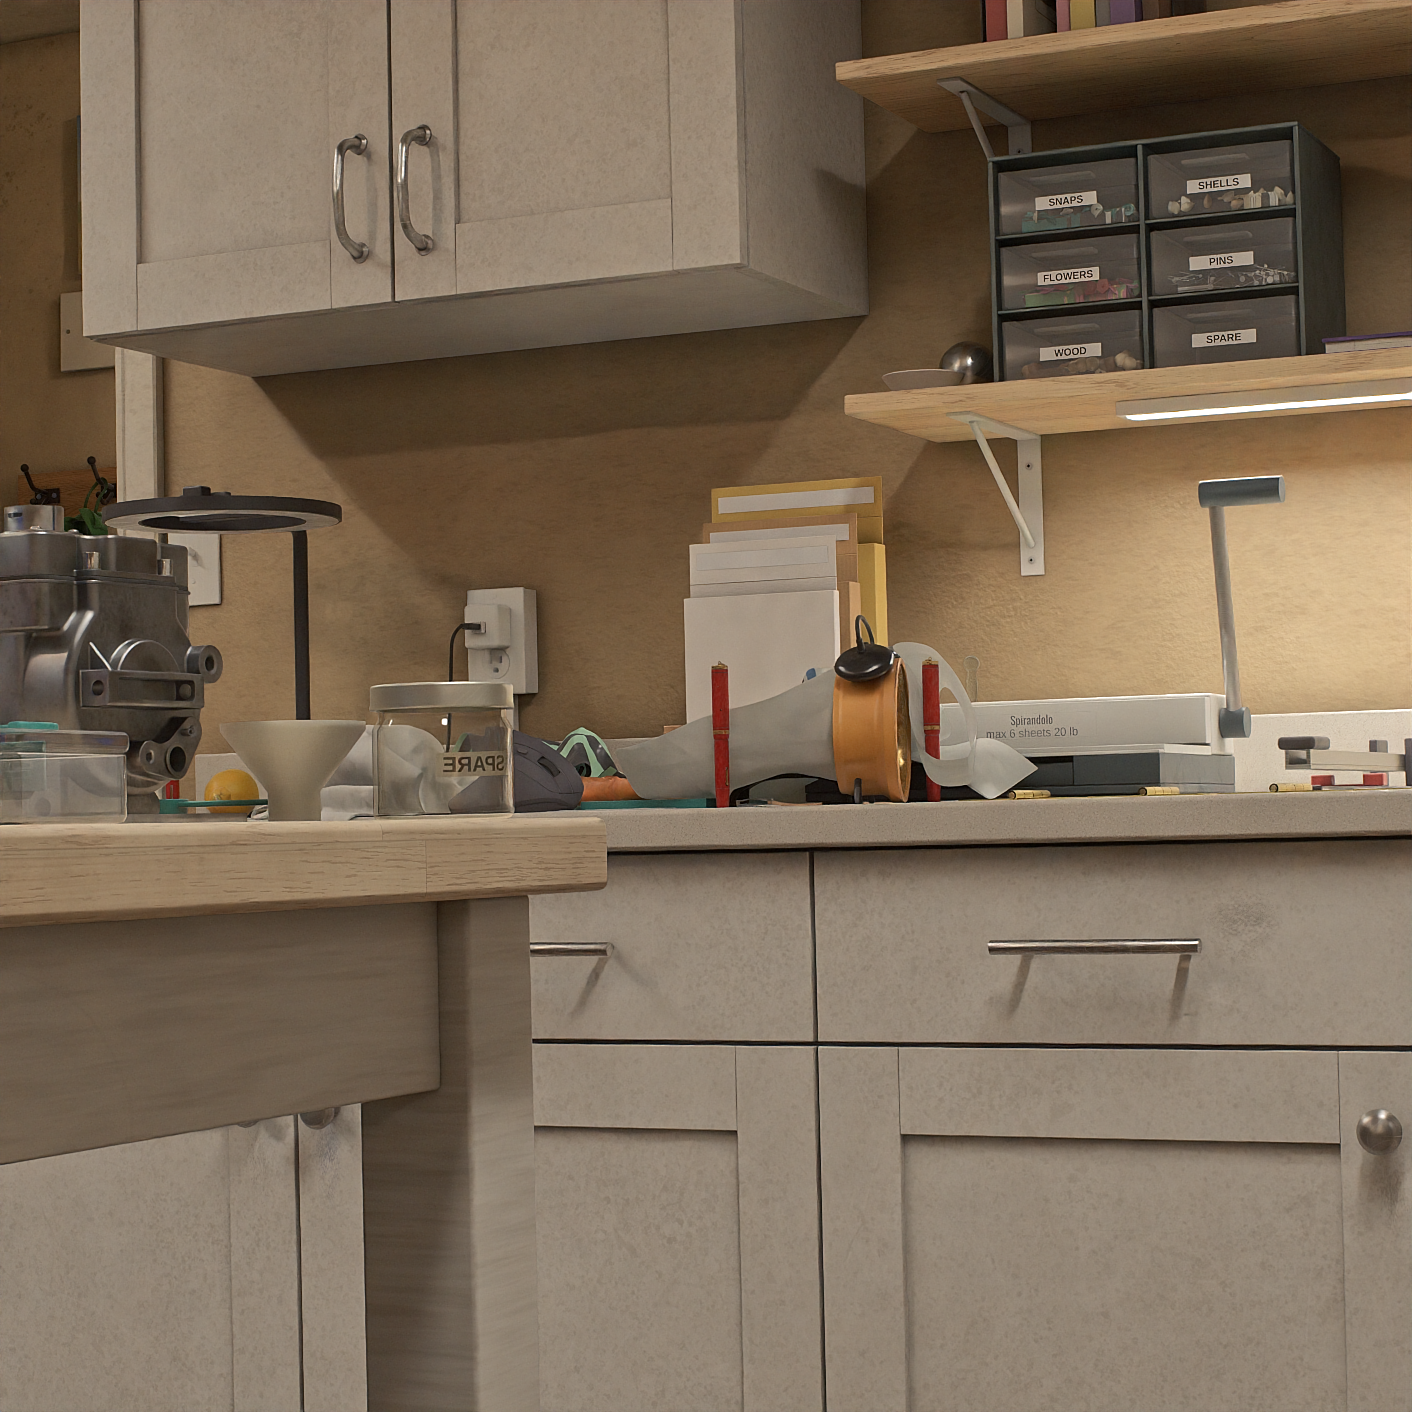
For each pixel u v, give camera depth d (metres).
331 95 2.998
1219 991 2.288
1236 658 2.637
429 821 1.313
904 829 2.374
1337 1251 2.252
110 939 1.169
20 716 1.333
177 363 3.454
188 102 3.081
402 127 2.962
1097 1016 2.329
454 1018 1.396
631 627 3.196
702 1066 2.471
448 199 2.937
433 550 3.302
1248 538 2.915
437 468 3.303
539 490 3.248
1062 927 2.343
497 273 2.912
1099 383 2.723
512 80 2.920
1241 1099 2.279
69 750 1.330
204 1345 2.680
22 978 1.118
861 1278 2.406
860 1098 2.410
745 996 2.456
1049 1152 2.350
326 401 3.366
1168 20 2.704
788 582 2.914
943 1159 2.387
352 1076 1.327
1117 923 2.324
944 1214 2.386
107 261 3.109
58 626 1.331
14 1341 2.769
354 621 3.343
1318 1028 2.255
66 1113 1.139
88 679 1.325
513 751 2.597
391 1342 1.406
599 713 3.210
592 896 2.518
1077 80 2.857
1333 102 2.891
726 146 2.811
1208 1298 2.293
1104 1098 2.325
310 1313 2.624
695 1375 2.474
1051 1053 2.344
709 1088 2.467
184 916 1.147
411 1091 1.373
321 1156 2.624
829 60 3.019
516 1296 1.422
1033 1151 2.356
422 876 1.301
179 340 3.146
